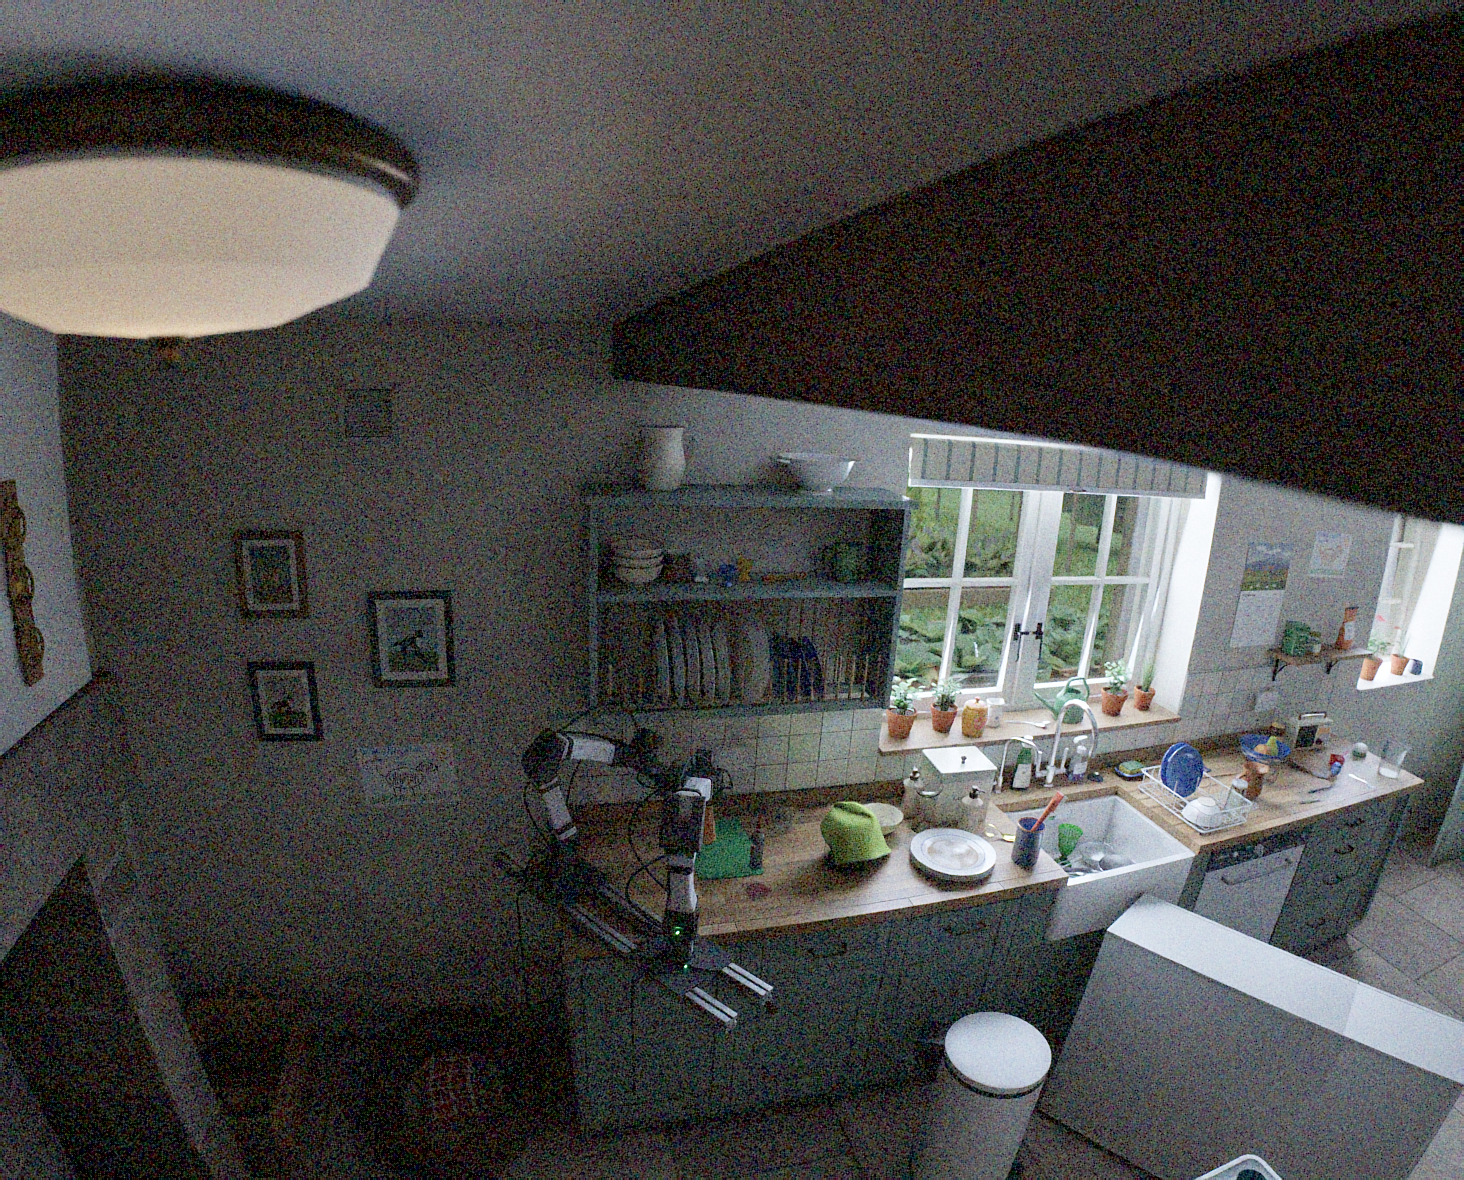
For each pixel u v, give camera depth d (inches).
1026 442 110.82
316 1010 97.16
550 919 102.85
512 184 20.08
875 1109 95.29
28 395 43.56
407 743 91.59
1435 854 142.87
